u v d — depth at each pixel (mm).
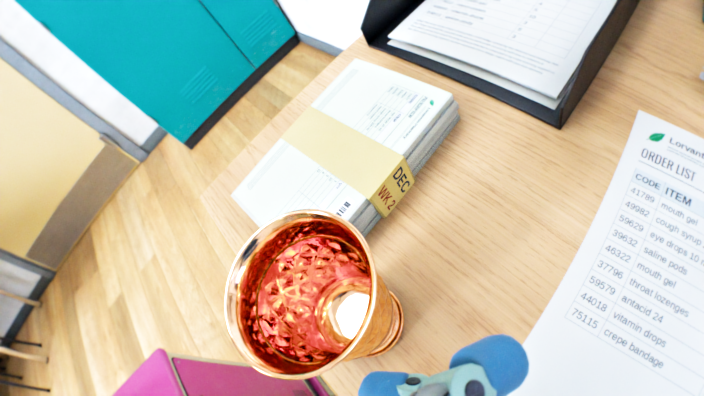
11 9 1075
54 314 1673
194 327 1226
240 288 193
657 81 249
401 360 238
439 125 292
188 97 1570
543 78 289
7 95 1245
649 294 186
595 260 214
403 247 281
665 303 178
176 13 1323
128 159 1880
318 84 421
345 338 241
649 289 188
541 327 210
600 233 221
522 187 263
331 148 309
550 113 277
